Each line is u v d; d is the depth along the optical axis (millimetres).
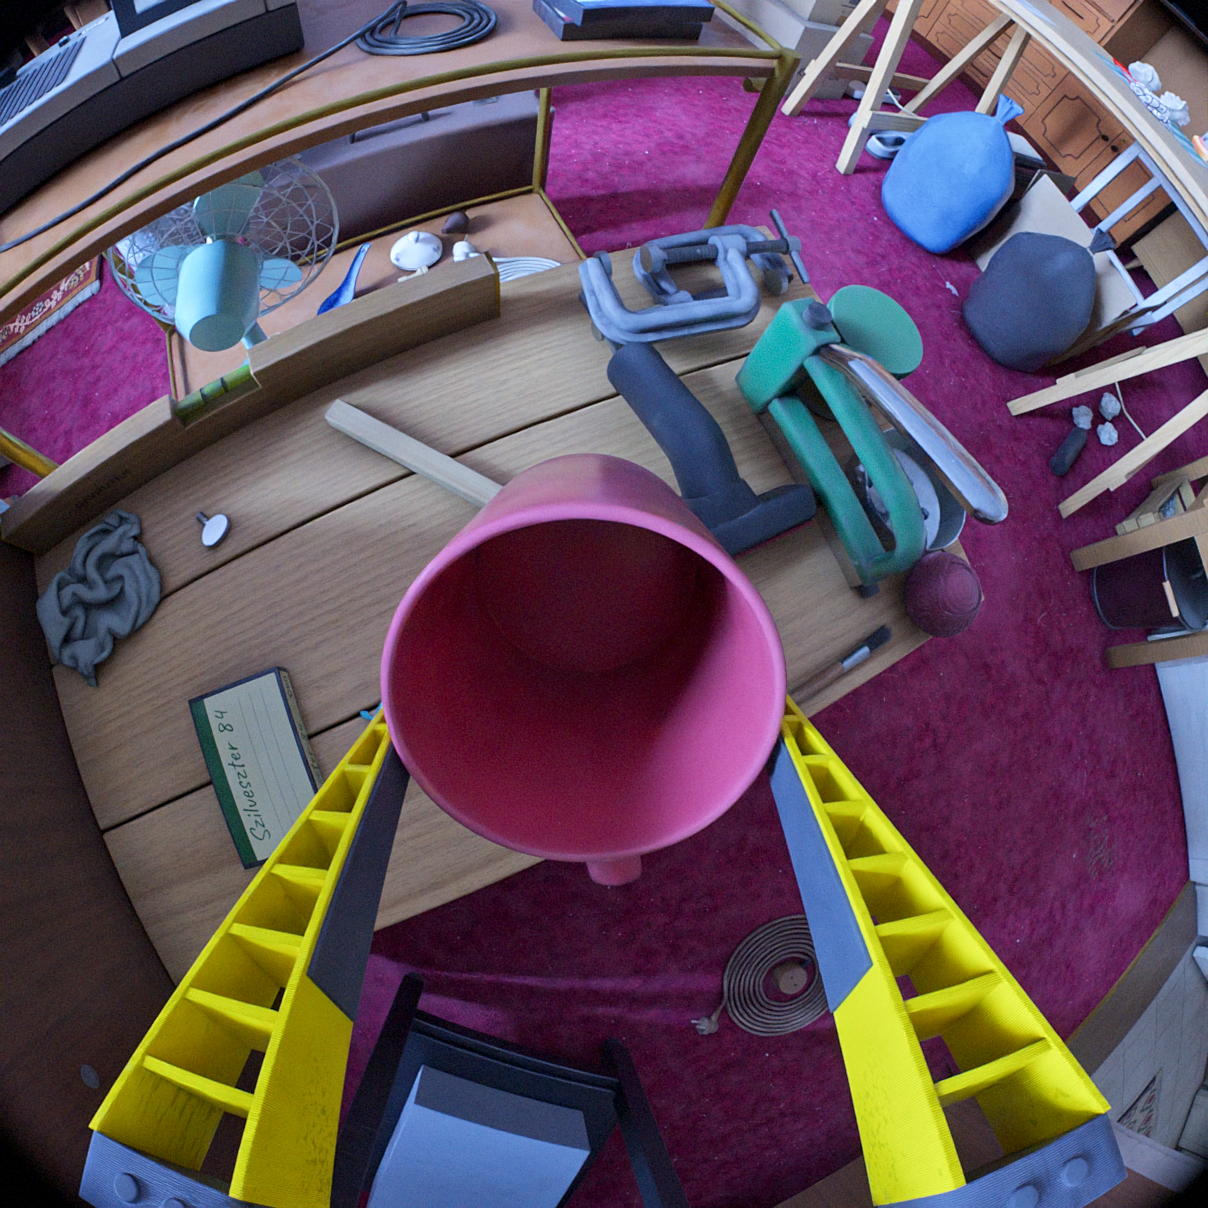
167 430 287
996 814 975
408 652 117
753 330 412
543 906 821
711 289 414
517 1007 781
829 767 111
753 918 867
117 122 191
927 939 75
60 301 820
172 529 316
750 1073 810
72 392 810
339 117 227
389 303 316
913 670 992
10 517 246
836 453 404
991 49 1352
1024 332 1027
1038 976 931
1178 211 1108
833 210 1193
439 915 792
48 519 267
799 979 824
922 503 409
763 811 902
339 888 81
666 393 332
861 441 308
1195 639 828
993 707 1013
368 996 743
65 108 149
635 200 1089
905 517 305
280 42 216
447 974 774
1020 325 1022
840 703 956
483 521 104
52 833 215
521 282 388
